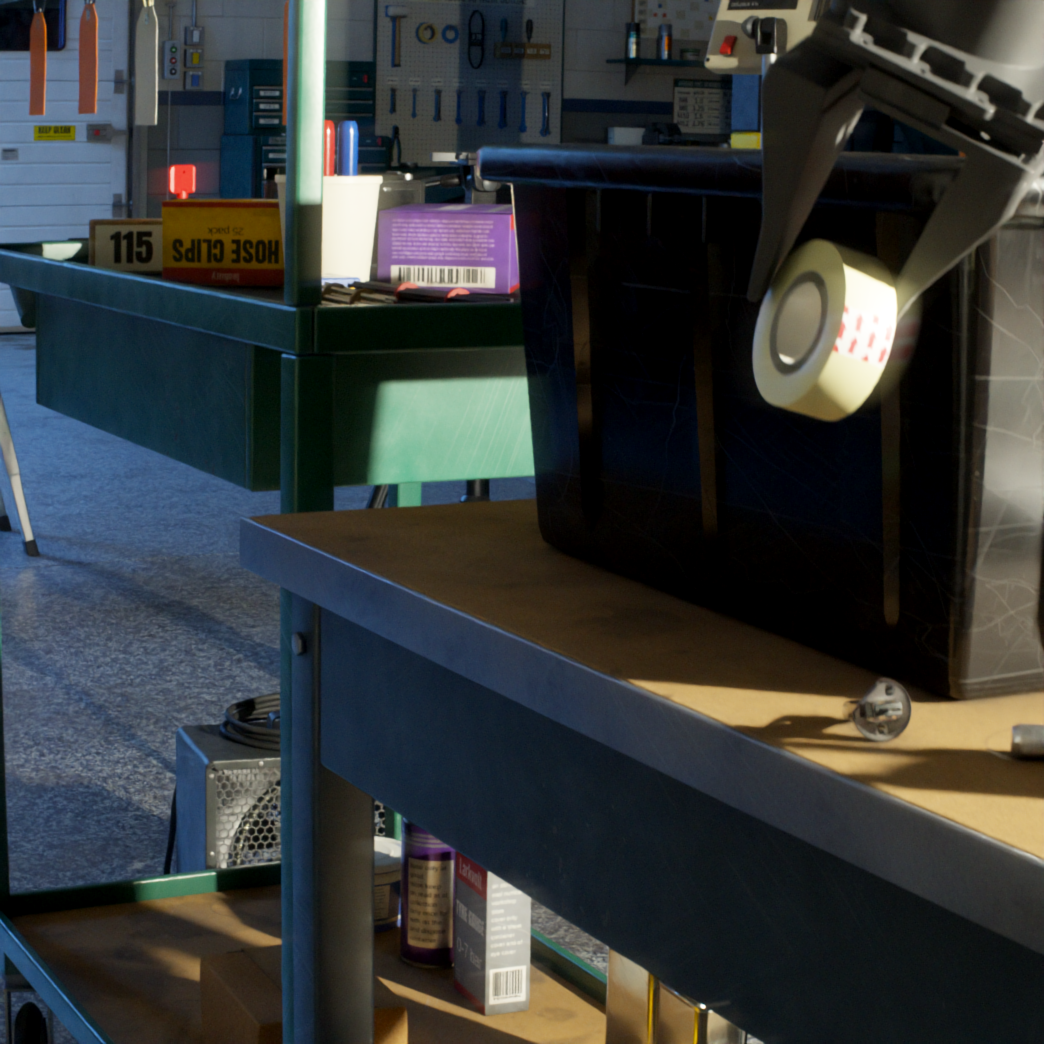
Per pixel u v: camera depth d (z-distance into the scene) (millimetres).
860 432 951
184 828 2637
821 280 741
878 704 867
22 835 3207
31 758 3603
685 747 922
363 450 1629
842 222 936
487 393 1666
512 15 11836
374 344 1451
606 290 1155
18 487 5258
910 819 790
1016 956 780
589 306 1174
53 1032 2281
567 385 1193
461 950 2117
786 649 1031
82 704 3951
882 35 705
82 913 2312
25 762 3579
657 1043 1805
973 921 801
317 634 1323
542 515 1261
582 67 12099
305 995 1375
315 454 1445
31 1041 2211
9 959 2227
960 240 706
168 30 11026
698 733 912
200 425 1679
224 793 2529
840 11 707
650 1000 1833
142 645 4413
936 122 695
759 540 1053
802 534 1018
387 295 1675
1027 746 848
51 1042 2248
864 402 944
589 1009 2094
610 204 1124
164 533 5625
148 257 2045
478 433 1668
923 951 828
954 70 700
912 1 707
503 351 1667
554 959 2189
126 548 5416
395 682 1230
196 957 2200
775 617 1051
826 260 725
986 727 899
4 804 2256
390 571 1193
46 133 10779
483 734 1140
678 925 984
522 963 2077
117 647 4391
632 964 1850
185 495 6206
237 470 1616
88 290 1809
